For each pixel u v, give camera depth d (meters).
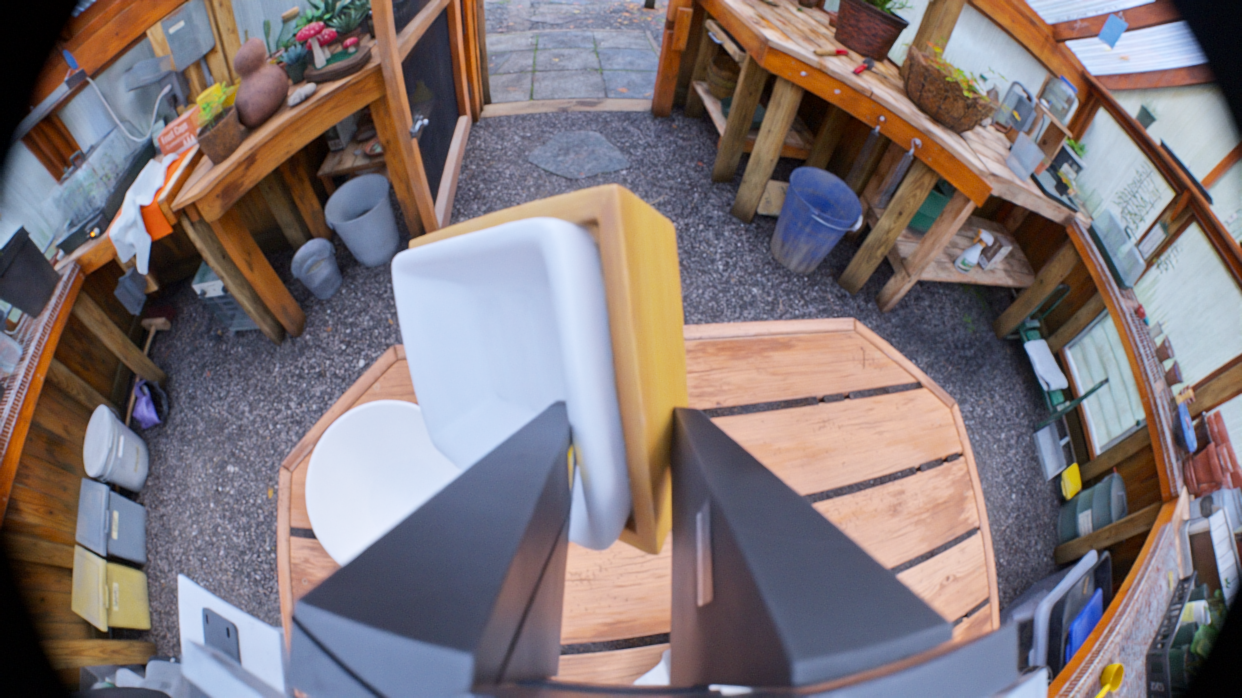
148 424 0.932
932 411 0.425
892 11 1.017
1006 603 0.989
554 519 0.077
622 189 0.090
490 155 1.769
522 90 2.072
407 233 1.513
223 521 0.902
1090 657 0.254
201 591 0.279
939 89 0.822
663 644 0.300
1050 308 1.376
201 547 0.829
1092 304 1.157
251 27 0.672
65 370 0.501
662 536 0.118
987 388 1.440
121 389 0.928
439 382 0.176
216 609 0.276
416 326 0.167
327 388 1.190
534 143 1.831
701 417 0.111
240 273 0.958
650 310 0.106
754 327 0.451
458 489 0.059
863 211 1.563
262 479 1.008
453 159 1.577
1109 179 0.873
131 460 0.761
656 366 0.110
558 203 0.101
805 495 0.370
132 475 0.757
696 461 0.082
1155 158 0.496
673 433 0.119
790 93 1.159
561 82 2.140
